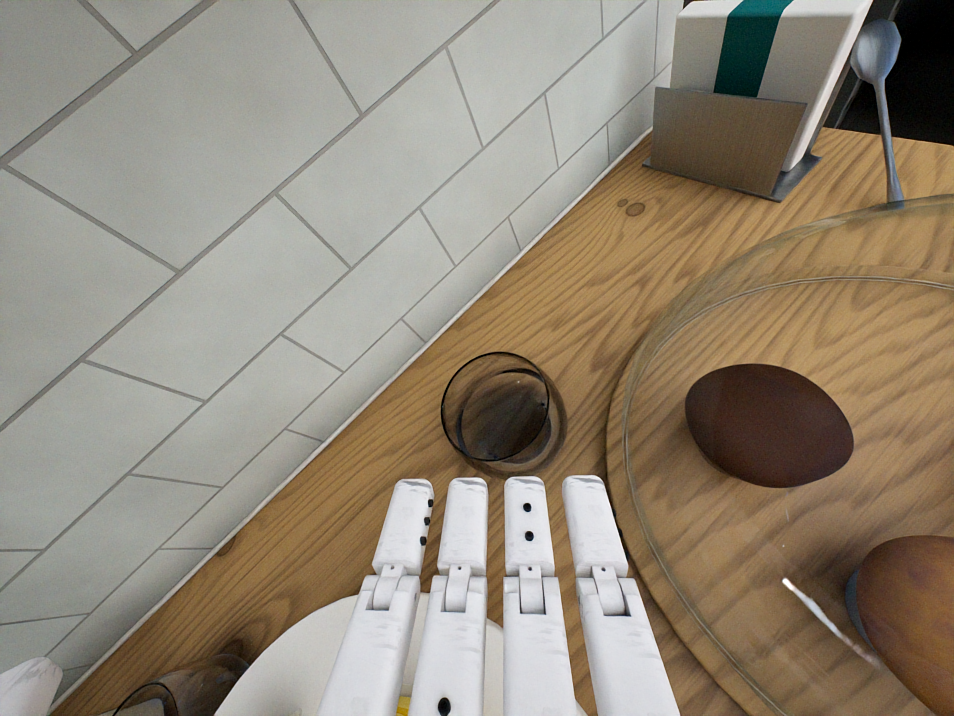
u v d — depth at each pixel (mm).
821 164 314
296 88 196
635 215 363
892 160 260
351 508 321
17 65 139
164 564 324
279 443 329
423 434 330
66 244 174
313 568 306
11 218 159
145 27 153
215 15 164
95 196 172
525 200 354
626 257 342
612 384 288
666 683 71
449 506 114
